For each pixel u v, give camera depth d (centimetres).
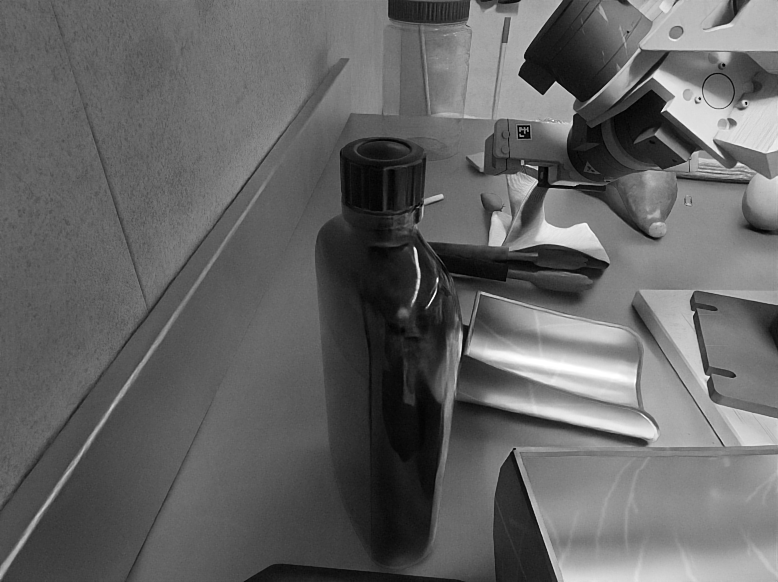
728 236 57.7
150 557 28.0
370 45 129.9
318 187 66.5
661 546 27.9
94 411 24.5
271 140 53.9
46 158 22.4
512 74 246.7
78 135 24.3
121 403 25.4
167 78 32.1
